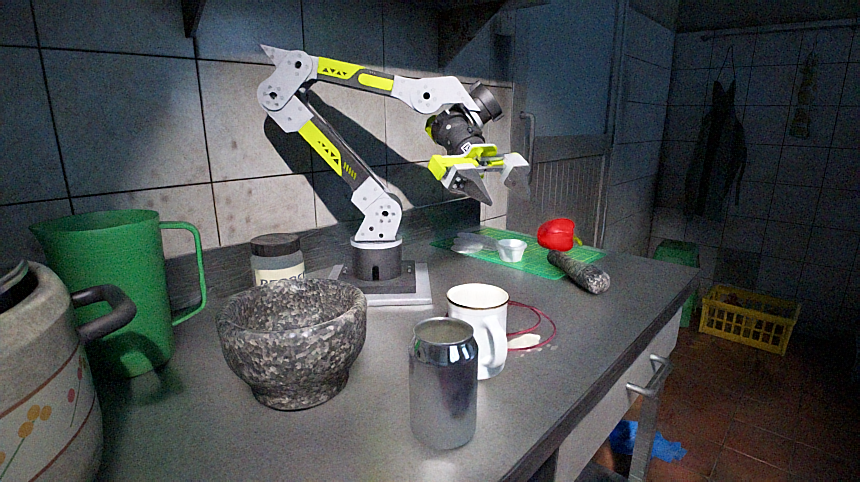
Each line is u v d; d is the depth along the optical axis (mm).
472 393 397
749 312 2133
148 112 647
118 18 595
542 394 493
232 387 503
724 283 2507
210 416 452
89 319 481
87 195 611
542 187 1620
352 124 927
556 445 460
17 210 554
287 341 412
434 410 388
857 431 1545
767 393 1788
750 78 2224
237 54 726
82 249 457
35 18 531
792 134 2073
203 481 368
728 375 1925
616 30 1829
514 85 1332
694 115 2439
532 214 1602
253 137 774
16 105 533
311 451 405
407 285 751
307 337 418
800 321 2287
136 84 628
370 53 925
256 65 753
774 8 2093
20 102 536
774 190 2254
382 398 486
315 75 687
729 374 1933
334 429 436
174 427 434
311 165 876
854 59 1933
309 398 462
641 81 2142
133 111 632
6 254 320
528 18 1333
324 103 867
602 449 1496
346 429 436
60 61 558
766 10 2117
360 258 765
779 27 2097
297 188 859
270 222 830
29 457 264
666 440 1489
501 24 1187
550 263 922
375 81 689
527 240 1122
